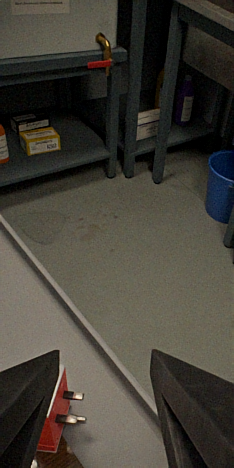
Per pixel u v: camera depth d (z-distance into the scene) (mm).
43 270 498
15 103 2056
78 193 1927
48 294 500
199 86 2343
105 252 1688
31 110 2096
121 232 1789
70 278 1560
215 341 1471
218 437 77
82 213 1833
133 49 1647
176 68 1696
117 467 378
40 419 116
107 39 1575
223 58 1489
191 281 1656
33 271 518
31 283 508
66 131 2012
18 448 104
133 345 1401
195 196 2070
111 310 1488
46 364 117
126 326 1451
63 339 461
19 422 95
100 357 451
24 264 526
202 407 90
